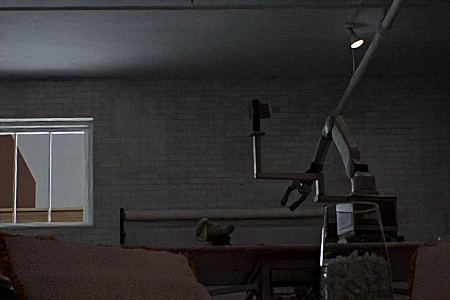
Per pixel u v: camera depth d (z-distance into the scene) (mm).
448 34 11422
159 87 12481
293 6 9783
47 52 11618
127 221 12084
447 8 10705
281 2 10435
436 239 12213
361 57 12059
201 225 4694
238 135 12390
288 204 12224
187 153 12308
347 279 2422
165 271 3320
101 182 12176
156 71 12332
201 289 3291
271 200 12225
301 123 12462
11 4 10296
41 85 12415
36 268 3094
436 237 12218
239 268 4615
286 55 11925
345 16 10838
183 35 11232
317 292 4711
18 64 11968
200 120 12410
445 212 12294
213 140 12360
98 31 11052
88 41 11326
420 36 11458
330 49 11775
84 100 12398
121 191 12163
